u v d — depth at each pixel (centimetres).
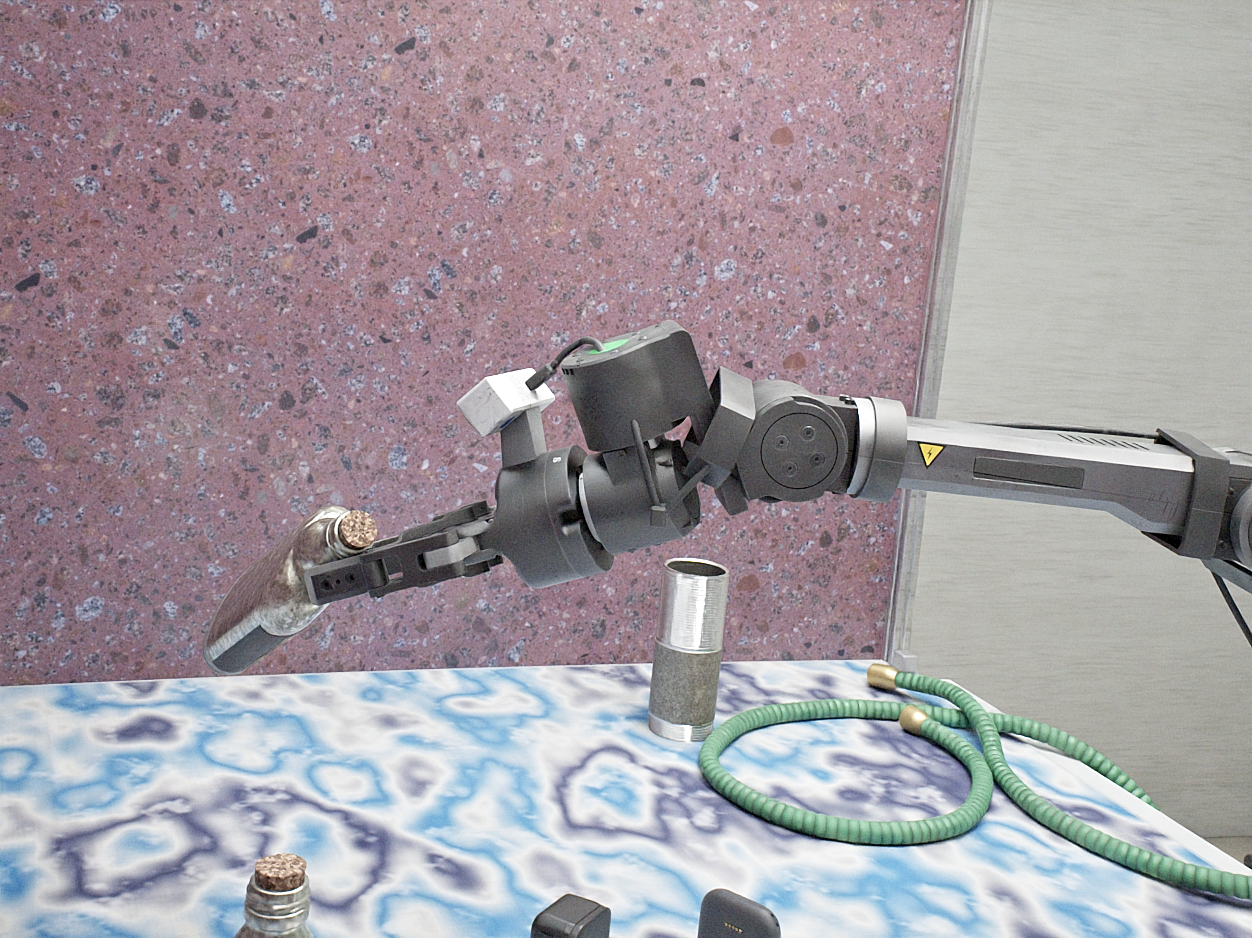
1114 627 324.7
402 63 145.2
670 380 88.3
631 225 155.0
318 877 111.9
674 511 88.6
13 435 138.8
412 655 153.9
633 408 87.7
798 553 166.6
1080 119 304.4
